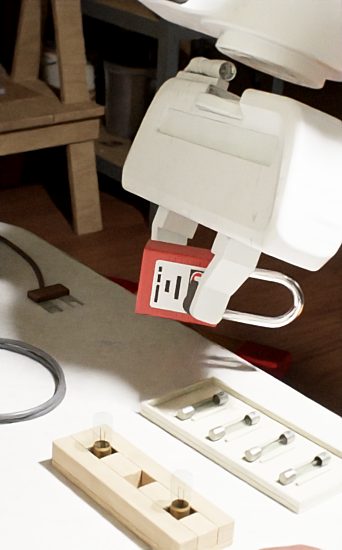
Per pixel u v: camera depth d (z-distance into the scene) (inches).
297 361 92.18
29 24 114.04
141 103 123.71
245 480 23.13
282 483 22.88
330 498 22.71
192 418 24.87
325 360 92.58
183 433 24.29
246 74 173.29
